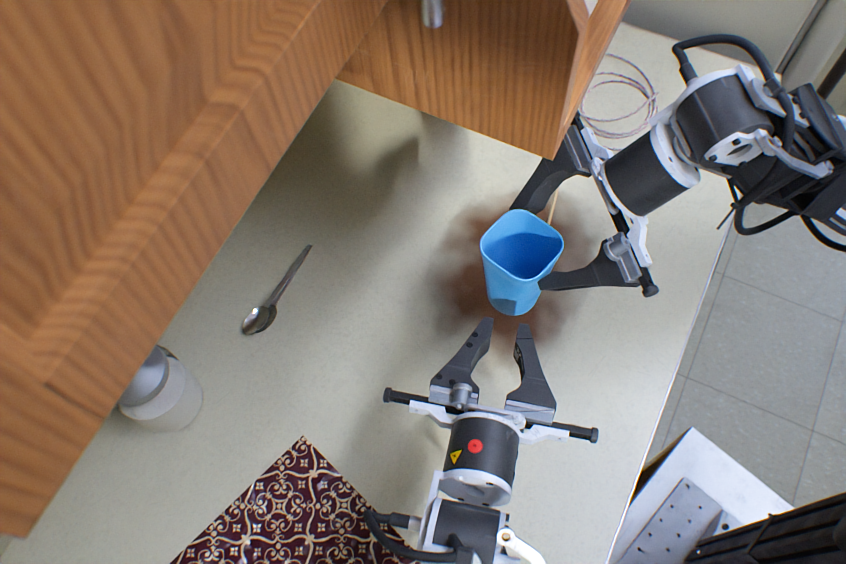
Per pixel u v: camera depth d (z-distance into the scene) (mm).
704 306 1870
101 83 227
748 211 1983
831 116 584
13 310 240
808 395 1769
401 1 436
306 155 991
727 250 1935
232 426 838
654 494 1222
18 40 193
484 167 978
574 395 846
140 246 278
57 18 202
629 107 1015
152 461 823
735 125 523
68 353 263
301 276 916
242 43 300
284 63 322
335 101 1028
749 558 886
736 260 1923
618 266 597
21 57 196
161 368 741
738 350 1820
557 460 815
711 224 936
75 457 293
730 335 1836
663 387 848
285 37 317
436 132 1003
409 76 495
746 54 1069
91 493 810
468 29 431
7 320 240
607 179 590
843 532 586
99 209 256
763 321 1850
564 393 847
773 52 1046
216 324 891
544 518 790
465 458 563
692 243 925
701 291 897
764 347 1822
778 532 838
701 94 538
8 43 191
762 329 1841
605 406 840
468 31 432
